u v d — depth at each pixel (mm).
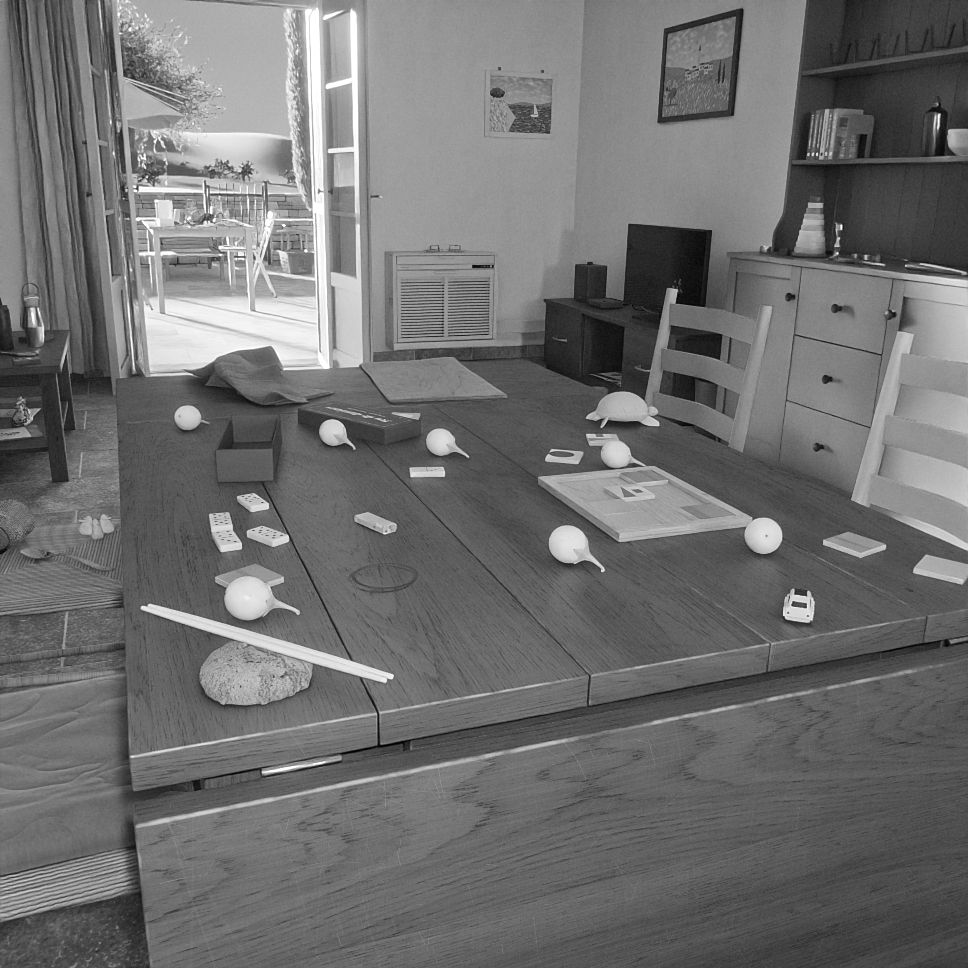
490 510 1175
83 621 2539
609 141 5865
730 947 881
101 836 989
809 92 3946
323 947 721
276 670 740
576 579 974
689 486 1248
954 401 3035
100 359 5562
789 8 4241
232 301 9266
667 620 885
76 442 4247
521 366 2128
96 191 4792
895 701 873
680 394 4679
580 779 767
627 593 943
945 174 3499
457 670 787
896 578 992
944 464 3095
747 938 886
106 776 1064
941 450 1593
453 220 6123
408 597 924
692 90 4972
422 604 909
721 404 4220
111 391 5272
